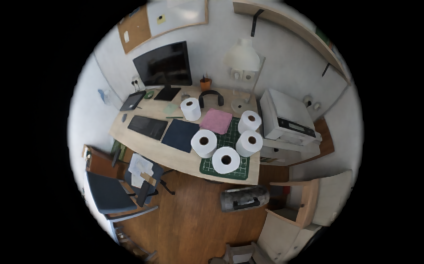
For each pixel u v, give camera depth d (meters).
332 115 0.330
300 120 0.375
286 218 0.360
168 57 0.344
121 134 0.466
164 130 0.481
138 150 0.416
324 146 0.433
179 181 0.974
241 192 0.696
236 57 0.189
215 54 0.435
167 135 0.467
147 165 0.617
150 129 0.470
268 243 0.274
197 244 0.484
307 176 0.600
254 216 0.729
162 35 0.265
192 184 0.966
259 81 0.550
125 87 0.716
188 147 0.437
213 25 0.238
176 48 0.293
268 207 0.771
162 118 0.531
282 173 0.995
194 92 0.653
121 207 0.192
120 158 0.995
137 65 0.363
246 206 0.511
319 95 0.362
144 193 0.365
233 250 0.354
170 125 0.500
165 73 0.456
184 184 0.960
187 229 0.629
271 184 0.890
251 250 0.297
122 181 0.774
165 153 0.420
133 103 0.590
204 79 0.556
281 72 0.412
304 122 0.370
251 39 0.285
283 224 0.344
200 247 0.451
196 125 0.500
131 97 0.652
